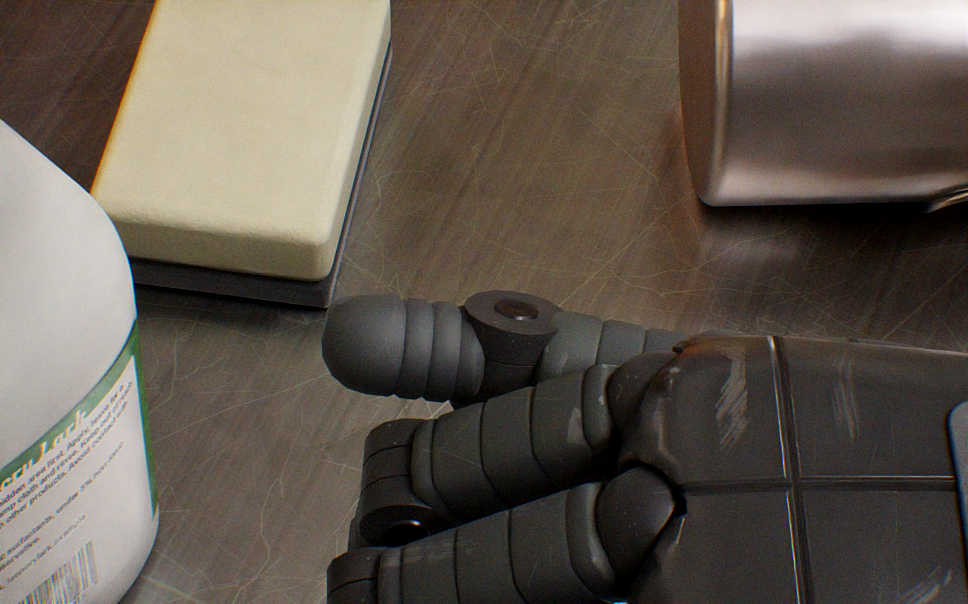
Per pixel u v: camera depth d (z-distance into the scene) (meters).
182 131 0.694
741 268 0.707
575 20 0.770
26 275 0.530
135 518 0.612
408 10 0.771
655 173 0.730
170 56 0.712
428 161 0.730
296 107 0.701
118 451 0.587
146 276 0.693
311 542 0.643
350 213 0.709
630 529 0.361
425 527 0.397
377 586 0.386
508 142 0.736
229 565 0.638
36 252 0.531
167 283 0.694
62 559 0.588
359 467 0.659
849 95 0.658
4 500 0.555
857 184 0.681
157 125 0.695
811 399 0.368
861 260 0.711
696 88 0.700
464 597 0.374
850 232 0.717
